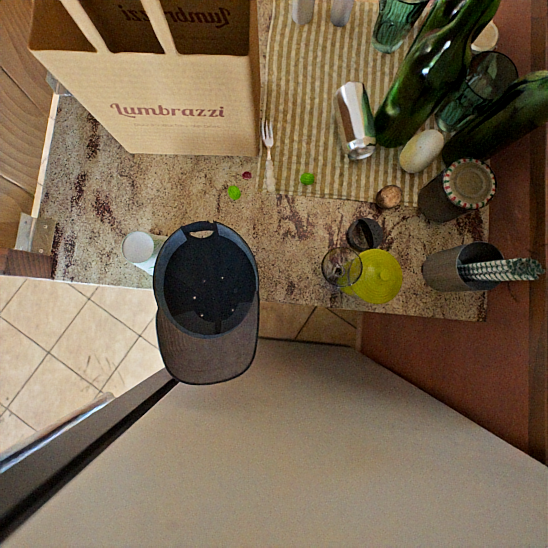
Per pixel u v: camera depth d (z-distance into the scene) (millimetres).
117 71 413
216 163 649
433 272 583
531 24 572
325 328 1518
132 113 508
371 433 458
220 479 310
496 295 601
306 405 555
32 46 390
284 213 638
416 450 416
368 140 586
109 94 461
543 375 478
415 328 919
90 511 250
